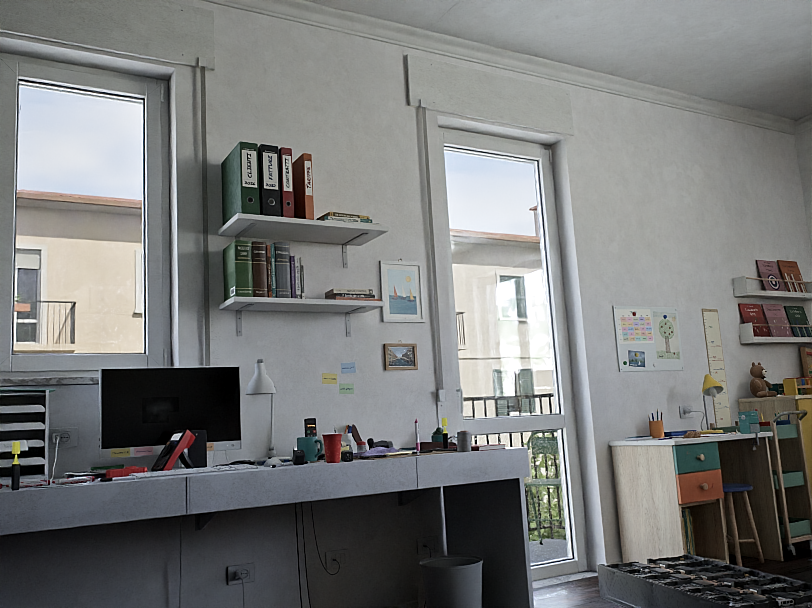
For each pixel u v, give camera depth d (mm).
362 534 3498
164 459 2760
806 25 4287
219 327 3323
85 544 2921
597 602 3556
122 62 3338
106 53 3275
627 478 4205
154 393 2953
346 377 3589
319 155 3714
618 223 4683
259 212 3190
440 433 3665
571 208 4507
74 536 2906
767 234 5427
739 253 5231
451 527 3649
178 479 2471
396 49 4054
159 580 3031
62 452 2933
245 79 3583
